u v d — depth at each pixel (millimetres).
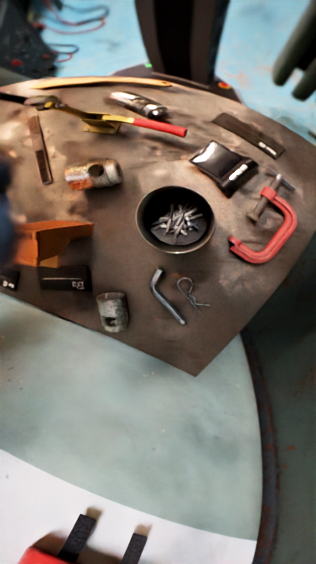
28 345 472
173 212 242
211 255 312
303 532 196
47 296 509
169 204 240
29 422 355
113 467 337
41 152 251
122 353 531
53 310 534
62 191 314
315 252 427
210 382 548
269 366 573
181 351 478
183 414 449
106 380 459
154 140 189
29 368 430
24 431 342
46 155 259
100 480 318
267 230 235
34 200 342
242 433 454
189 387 511
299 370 433
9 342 464
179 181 238
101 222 341
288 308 561
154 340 487
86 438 361
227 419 472
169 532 278
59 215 354
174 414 443
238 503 330
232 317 374
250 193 201
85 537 238
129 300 441
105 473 327
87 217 342
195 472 361
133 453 362
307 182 110
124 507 296
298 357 453
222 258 307
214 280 341
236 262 301
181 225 252
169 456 373
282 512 278
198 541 272
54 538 245
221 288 346
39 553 201
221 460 390
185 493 329
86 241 379
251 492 351
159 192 217
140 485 325
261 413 500
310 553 142
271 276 286
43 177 295
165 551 256
